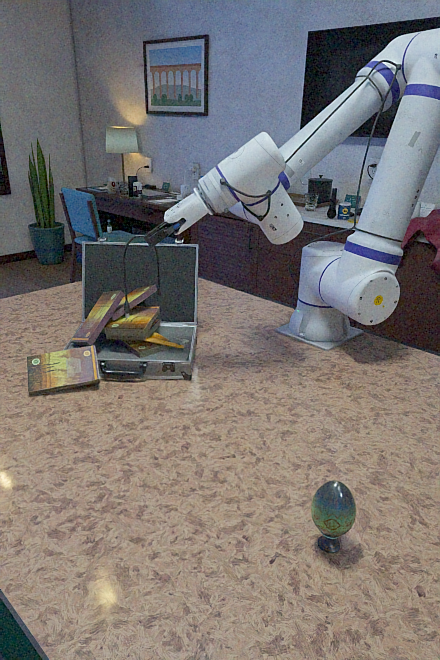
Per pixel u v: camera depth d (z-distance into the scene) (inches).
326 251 60.15
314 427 46.79
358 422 47.71
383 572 32.31
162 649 27.48
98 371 52.04
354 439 45.22
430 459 42.89
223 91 145.83
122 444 43.84
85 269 62.46
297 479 40.13
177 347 55.78
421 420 48.29
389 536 35.02
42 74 182.10
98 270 62.43
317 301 62.32
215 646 27.68
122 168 177.42
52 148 192.22
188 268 62.29
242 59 138.49
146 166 175.10
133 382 53.81
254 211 48.56
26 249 196.27
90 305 62.72
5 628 48.55
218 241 133.71
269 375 55.84
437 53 48.40
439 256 92.45
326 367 57.89
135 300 57.31
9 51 172.42
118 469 40.81
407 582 31.69
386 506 37.65
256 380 54.74
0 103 174.87
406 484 39.93
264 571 32.12
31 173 177.30
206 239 136.44
